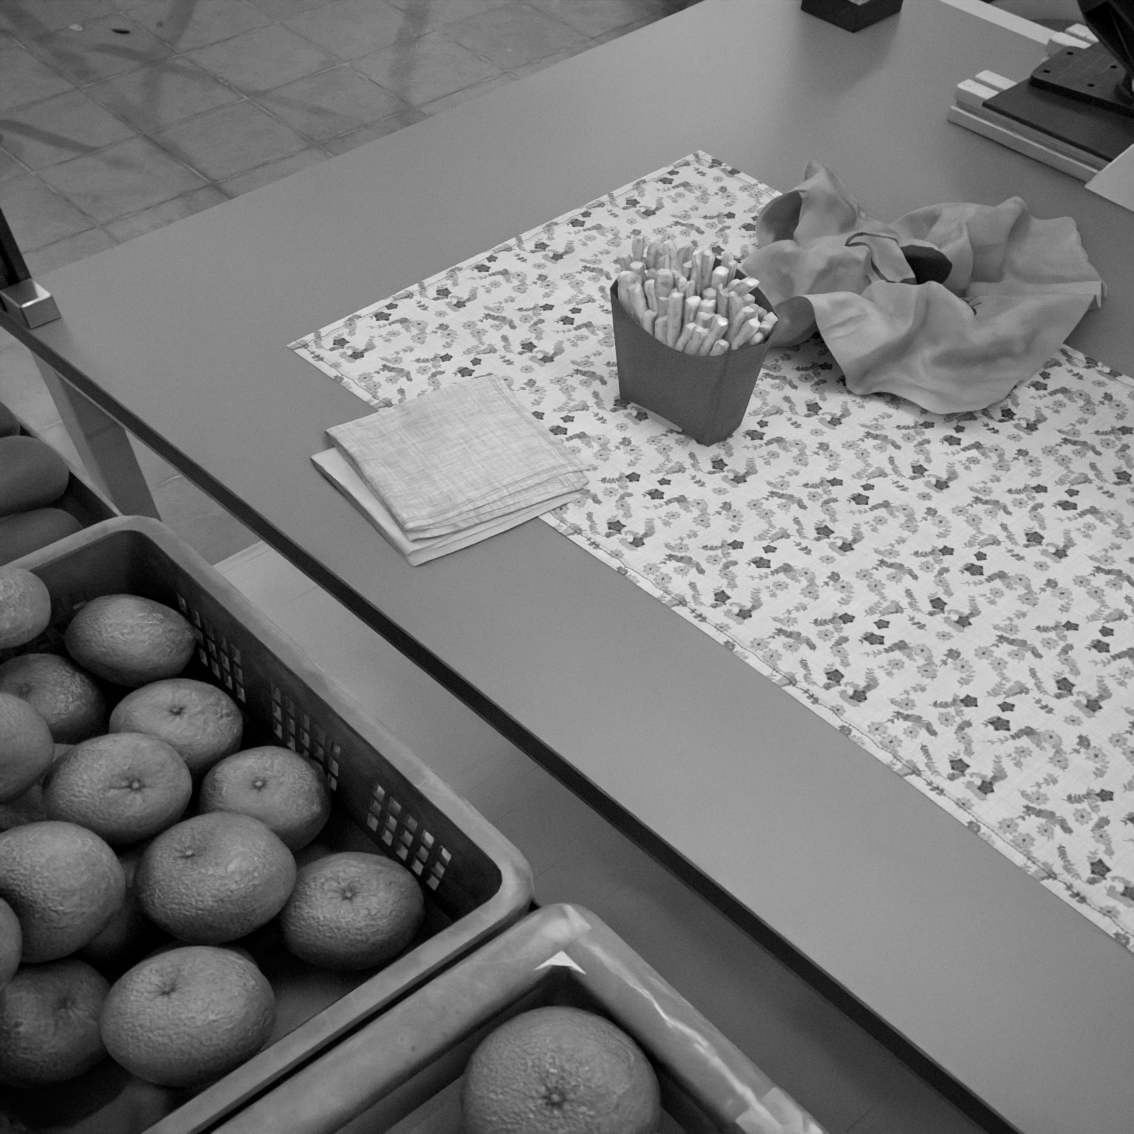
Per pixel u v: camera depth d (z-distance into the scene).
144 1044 0.568
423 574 0.959
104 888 0.613
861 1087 1.198
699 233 1.208
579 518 0.993
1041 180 1.261
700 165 1.272
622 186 1.252
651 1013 0.575
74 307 1.136
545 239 1.201
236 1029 0.574
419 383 1.082
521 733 0.889
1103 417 1.065
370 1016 0.588
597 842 1.341
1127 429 1.057
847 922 0.797
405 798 0.667
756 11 1.445
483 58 2.658
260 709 0.756
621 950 0.592
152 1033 0.567
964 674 0.909
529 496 0.997
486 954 0.590
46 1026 0.609
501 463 1.016
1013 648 0.923
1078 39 1.349
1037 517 0.998
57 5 2.750
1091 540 0.985
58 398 1.228
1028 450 1.041
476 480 1.005
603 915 1.293
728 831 0.833
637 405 1.069
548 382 1.085
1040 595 0.952
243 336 1.116
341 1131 0.567
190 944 0.649
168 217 2.331
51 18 2.719
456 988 0.581
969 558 0.973
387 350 1.107
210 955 0.593
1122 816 0.843
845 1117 1.182
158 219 2.327
